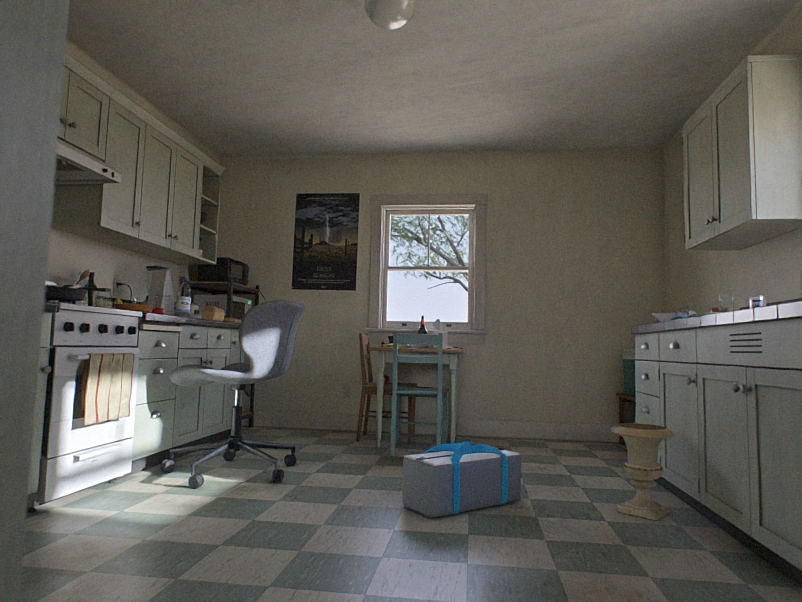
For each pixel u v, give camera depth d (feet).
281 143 16.002
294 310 10.327
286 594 5.409
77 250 11.172
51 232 10.480
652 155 15.661
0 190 1.488
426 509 7.976
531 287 15.754
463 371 15.780
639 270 15.416
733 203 9.225
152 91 12.883
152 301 11.782
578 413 15.271
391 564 6.223
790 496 5.703
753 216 8.543
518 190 16.059
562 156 15.987
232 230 17.085
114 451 9.169
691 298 13.550
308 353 16.412
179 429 11.370
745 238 9.962
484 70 11.549
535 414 15.416
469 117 13.901
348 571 6.000
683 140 11.411
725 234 9.674
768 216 8.508
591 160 15.869
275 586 5.583
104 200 10.310
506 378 15.608
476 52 10.858
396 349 12.754
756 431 6.359
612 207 15.670
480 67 11.430
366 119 14.174
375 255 16.360
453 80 12.010
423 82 12.133
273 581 5.700
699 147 10.655
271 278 16.778
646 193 15.585
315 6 9.512
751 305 8.553
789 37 9.439
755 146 8.628
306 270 16.651
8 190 1.514
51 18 1.659
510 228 15.987
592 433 15.119
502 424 15.448
